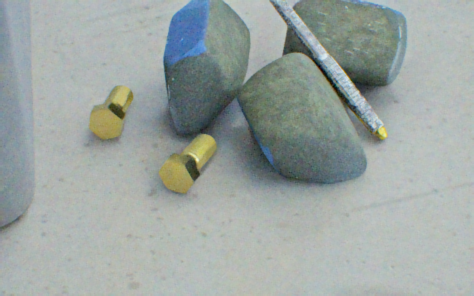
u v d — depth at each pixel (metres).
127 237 0.636
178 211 0.651
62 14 0.815
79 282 0.612
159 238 0.634
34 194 0.668
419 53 0.756
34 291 0.608
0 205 0.633
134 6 0.818
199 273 0.612
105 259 0.624
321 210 0.645
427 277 0.602
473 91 0.722
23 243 0.637
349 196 0.653
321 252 0.620
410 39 0.769
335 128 0.647
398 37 0.703
